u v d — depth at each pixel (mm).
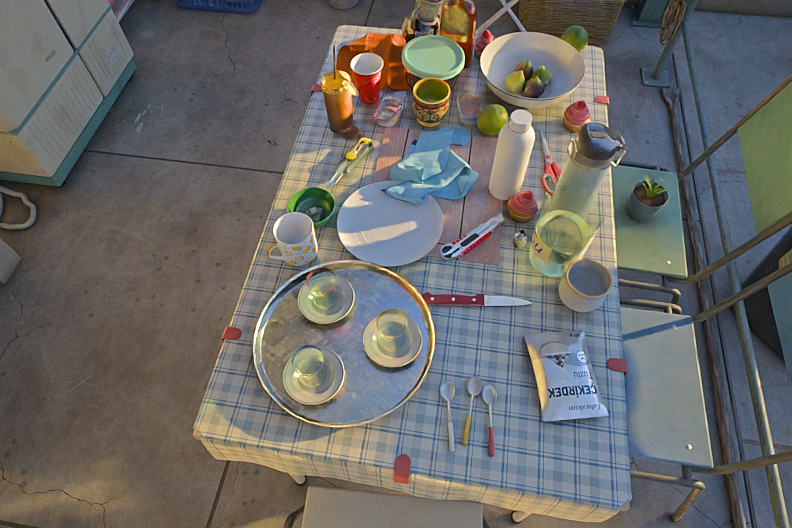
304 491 1599
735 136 2333
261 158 2313
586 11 2540
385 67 1462
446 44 1396
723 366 1783
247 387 999
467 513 1148
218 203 2185
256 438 949
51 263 2043
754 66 2574
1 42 1821
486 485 902
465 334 1048
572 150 993
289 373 992
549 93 1399
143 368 1812
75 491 1608
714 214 2113
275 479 1618
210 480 1619
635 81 2536
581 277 1082
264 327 1059
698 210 2131
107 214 2164
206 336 1871
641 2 2749
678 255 1485
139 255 2056
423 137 1316
